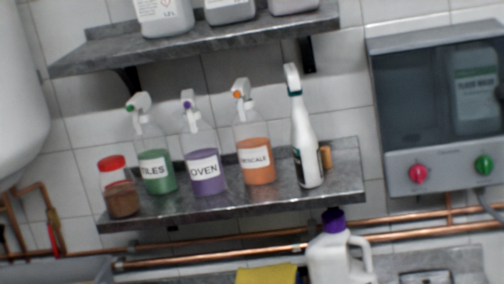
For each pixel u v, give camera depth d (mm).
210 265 1787
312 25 1247
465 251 1657
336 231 1521
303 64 1536
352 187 1389
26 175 1750
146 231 1770
